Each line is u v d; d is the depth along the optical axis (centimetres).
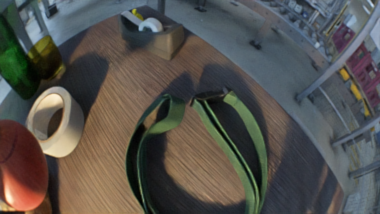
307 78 151.1
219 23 165.1
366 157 110.6
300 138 25.0
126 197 15.6
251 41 155.6
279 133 24.7
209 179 18.9
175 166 19.1
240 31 165.3
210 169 19.7
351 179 84.9
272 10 109.8
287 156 22.5
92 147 17.8
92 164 16.6
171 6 171.3
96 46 27.8
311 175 20.9
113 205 14.6
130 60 27.0
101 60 25.9
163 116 22.5
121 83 24.1
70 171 15.0
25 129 5.0
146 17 36.2
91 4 161.6
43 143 12.1
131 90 23.7
